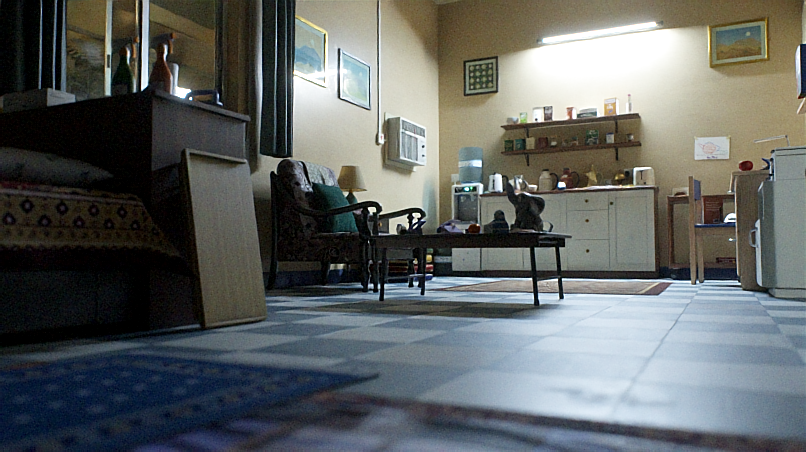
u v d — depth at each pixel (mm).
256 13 4593
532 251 2951
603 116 6508
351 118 5741
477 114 7308
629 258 6111
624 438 805
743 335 1840
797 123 5944
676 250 6346
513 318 2359
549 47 6980
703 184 6265
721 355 1479
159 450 760
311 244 4235
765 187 3509
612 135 6507
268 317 2435
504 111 7171
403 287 4667
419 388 1126
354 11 5835
